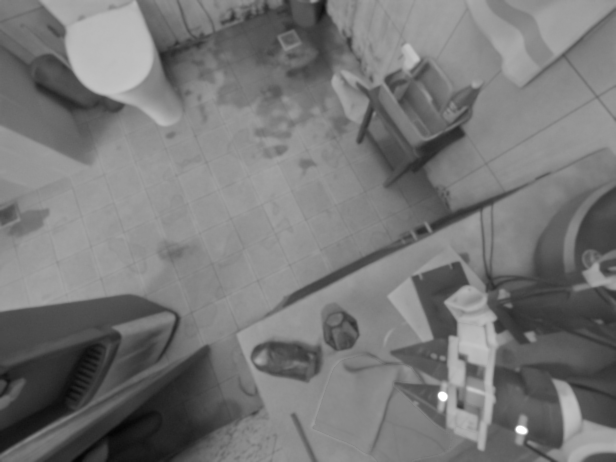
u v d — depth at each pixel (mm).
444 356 244
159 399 1208
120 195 1408
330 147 1464
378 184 1420
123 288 1309
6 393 559
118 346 868
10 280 1318
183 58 1584
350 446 511
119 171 1436
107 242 1357
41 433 1181
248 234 1365
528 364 541
